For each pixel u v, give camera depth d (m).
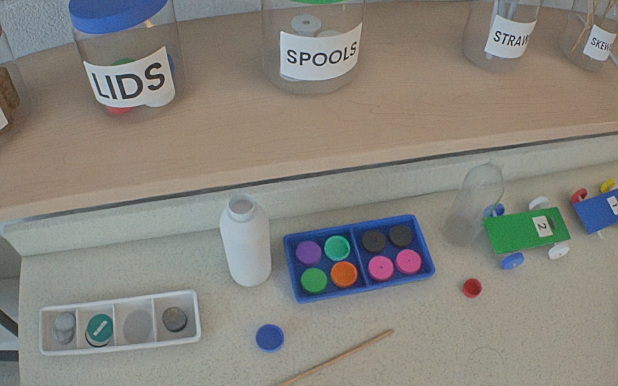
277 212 0.765
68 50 0.452
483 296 0.705
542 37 0.492
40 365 0.612
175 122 0.389
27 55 0.452
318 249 0.734
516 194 0.823
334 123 0.391
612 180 0.801
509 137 0.398
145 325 0.663
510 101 0.418
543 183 0.841
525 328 0.670
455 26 0.487
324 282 0.701
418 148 0.384
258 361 0.643
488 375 0.628
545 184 0.839
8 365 1.254
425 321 0.681
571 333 0.660
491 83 0.431
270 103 0.403
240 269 0.661
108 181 0.352
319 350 0.654
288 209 0.764
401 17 0.490
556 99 0.425
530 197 0.820
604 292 0.701
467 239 0.766
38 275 0.703
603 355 0.629
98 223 0.689
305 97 0.409
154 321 0.653
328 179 0.732
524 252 0.752
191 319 0.673
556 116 0.410
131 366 0.628
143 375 0.621
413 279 0.699
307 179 0.731
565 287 0.710
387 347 0.658
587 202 0.784
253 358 0.645
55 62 0.441
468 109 0.408
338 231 0.756
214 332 0.666
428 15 0.496
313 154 0.371
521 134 0.397
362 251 0.747
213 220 0.746
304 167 0.374
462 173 0.784
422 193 0.810
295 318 0.682
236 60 0.437
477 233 0.773
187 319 0.673
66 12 0.430
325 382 0.627
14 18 0.410
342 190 0.751
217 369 0.633
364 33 0.468
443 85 0.425
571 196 0.800
